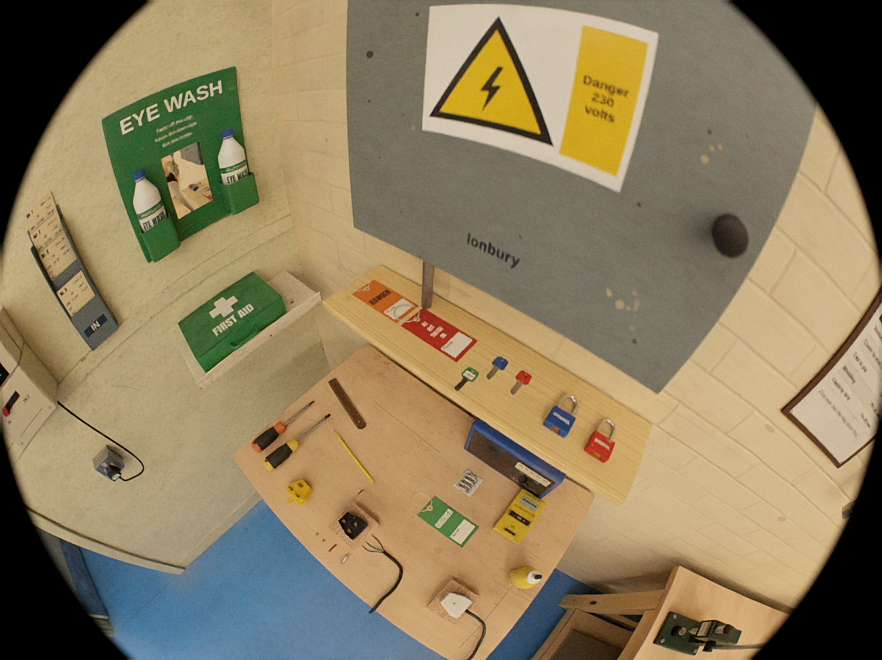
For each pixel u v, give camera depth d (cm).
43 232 22.2
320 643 88.7
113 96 22.6
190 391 78.6
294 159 65.7
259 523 125.4
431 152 29.4
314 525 57.4
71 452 40.4
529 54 17.2
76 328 36.7
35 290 24.6
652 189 18.6
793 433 24.8
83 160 24.8
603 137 18.6
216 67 38.4
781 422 26.3
